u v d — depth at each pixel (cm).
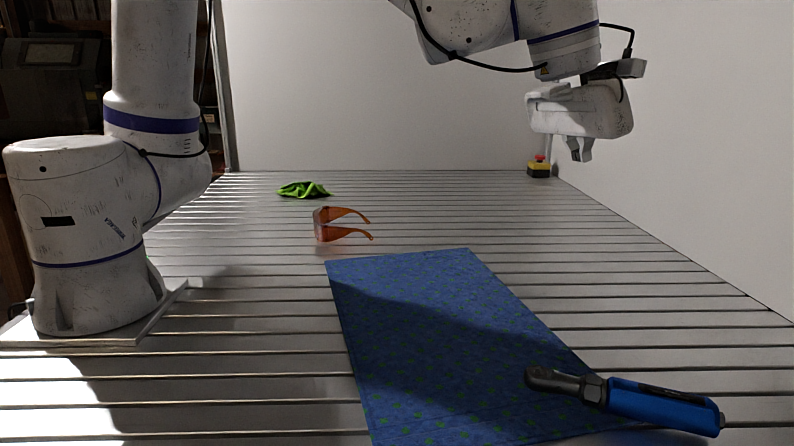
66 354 69.3
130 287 74.8
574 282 92.5
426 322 77.3
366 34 170.2
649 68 118.6
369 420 56.1
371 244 111.5
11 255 239.4
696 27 101.3
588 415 57.0
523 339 72.6
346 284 90.4
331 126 181.1
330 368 66.2
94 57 440.9
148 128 79.0
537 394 60.6
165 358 68.3
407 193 155.1
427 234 118.1
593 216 132.5
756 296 85.9
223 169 221.6
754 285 86.3
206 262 101.0
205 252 106.3
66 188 66.0
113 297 72.6
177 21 76.0
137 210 76.5
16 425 55.7
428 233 118.8
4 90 287.6
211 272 96.3
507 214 134.0
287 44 170.5
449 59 66.0
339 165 186.5
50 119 294.2
